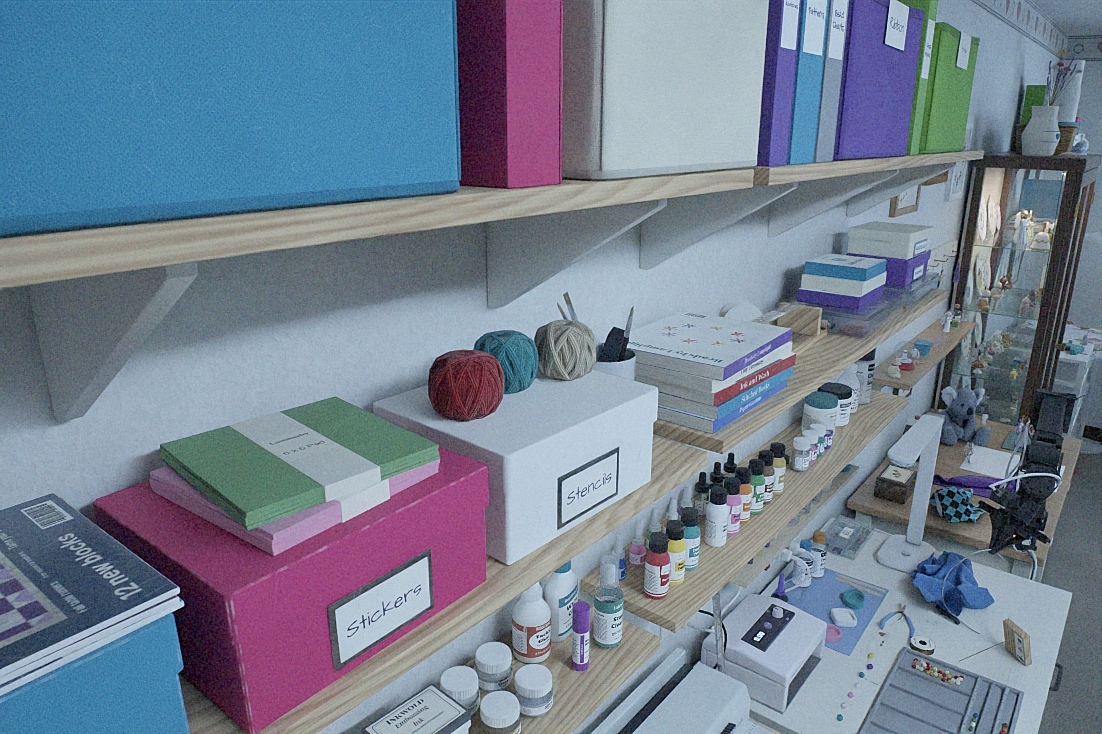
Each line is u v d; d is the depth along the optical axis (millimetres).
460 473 592
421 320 795
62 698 374
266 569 461
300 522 487
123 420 575
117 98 310
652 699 1314
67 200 302
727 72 716
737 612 1571
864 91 1024
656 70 615
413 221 442
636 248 1093
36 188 293
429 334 808
